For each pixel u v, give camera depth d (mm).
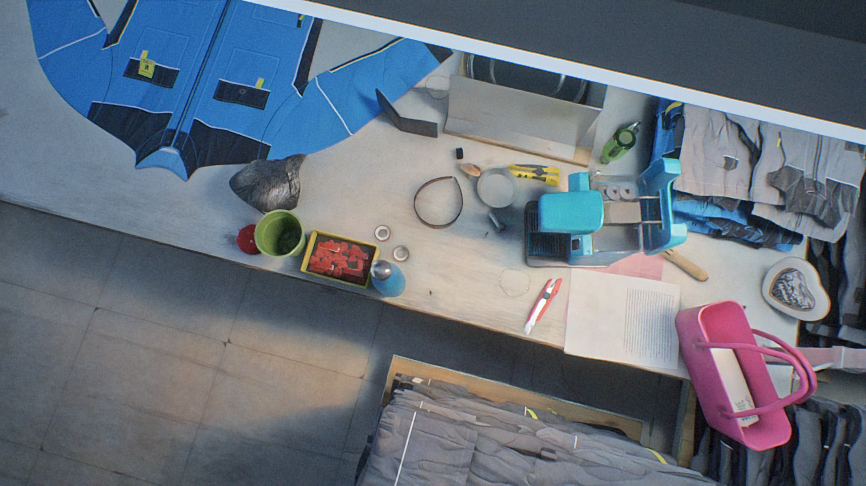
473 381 1697
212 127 1295
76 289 1913
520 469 983
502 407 1532
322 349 1866
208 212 1252
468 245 1234
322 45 1349
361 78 1324
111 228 1244
